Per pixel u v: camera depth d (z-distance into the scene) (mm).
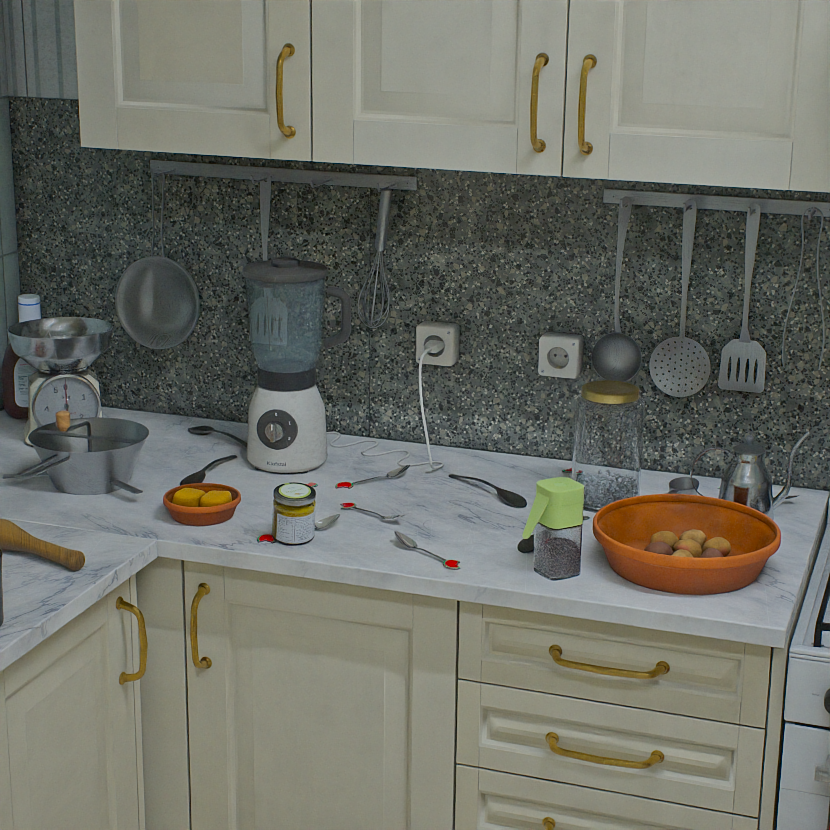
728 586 2358
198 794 2702
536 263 2875
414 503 2721
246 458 2941
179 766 2700
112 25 2656
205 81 2629
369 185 2932
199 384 3164
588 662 2409
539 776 2482
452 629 2463
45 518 2631
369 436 3075
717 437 2852
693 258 2781
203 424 3139
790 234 2717
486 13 2450
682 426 2867
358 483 2815
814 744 2300
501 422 2978
